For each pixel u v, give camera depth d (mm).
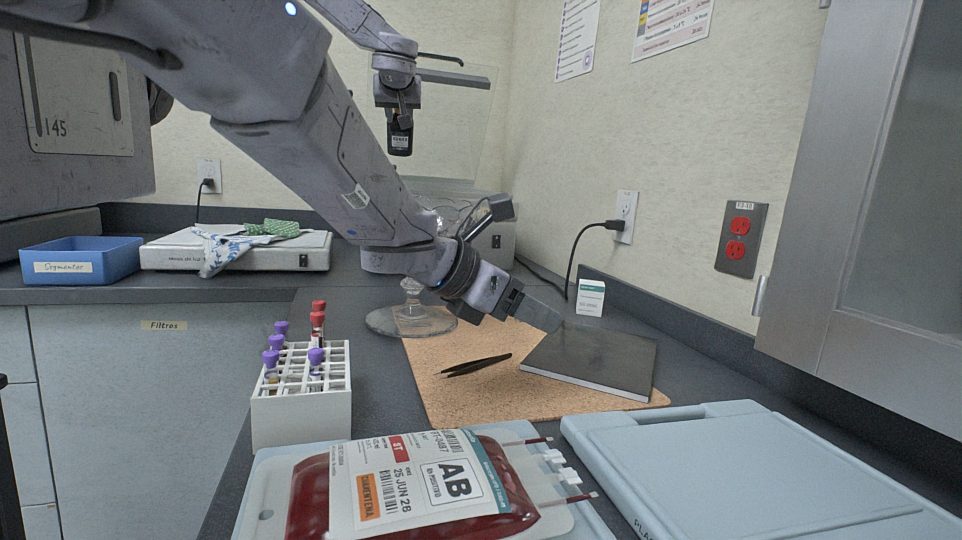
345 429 418
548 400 525
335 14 711
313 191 295
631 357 648
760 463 400
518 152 1565
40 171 422
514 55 1611
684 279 790
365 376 562
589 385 562
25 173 403
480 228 463
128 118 579
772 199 628
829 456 419
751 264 653
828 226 445
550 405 513
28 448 890
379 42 738
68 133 460
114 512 966
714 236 726
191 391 953
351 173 285
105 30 185
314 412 405
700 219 756
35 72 412
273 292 931
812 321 459
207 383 959
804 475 387
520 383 563
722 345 688
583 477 400
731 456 408
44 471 908
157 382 930
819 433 504
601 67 1055
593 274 1050
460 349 658
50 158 436
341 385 472
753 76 659
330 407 409
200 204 1470
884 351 398
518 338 720
